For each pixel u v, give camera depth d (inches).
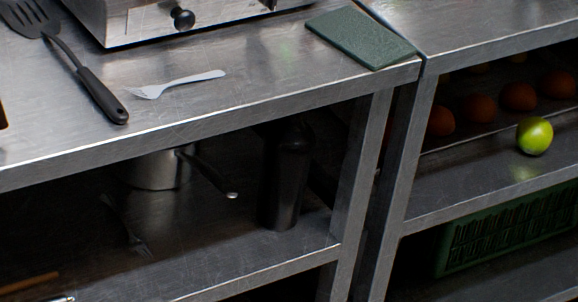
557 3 87.50
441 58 80.58
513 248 110.70
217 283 82.57
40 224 84.63
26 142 67.69
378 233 89.83
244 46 77.91
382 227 89.28
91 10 74.60
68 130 68.99
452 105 102.27
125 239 84.63
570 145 100.32
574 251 112.79
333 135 96.98
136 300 80.36
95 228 85.06
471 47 81.68
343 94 77.27
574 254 112.46
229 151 93.62
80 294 80.10
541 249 112.36
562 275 110.03
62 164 67.84
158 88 72.91
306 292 103.86
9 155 66.65
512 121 101.67
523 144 97.52
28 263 81.62
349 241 87.54
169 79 74.06
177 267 83.22
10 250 82.32
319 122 98.05
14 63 73.13
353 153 83.73
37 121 69.23
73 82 72.49
